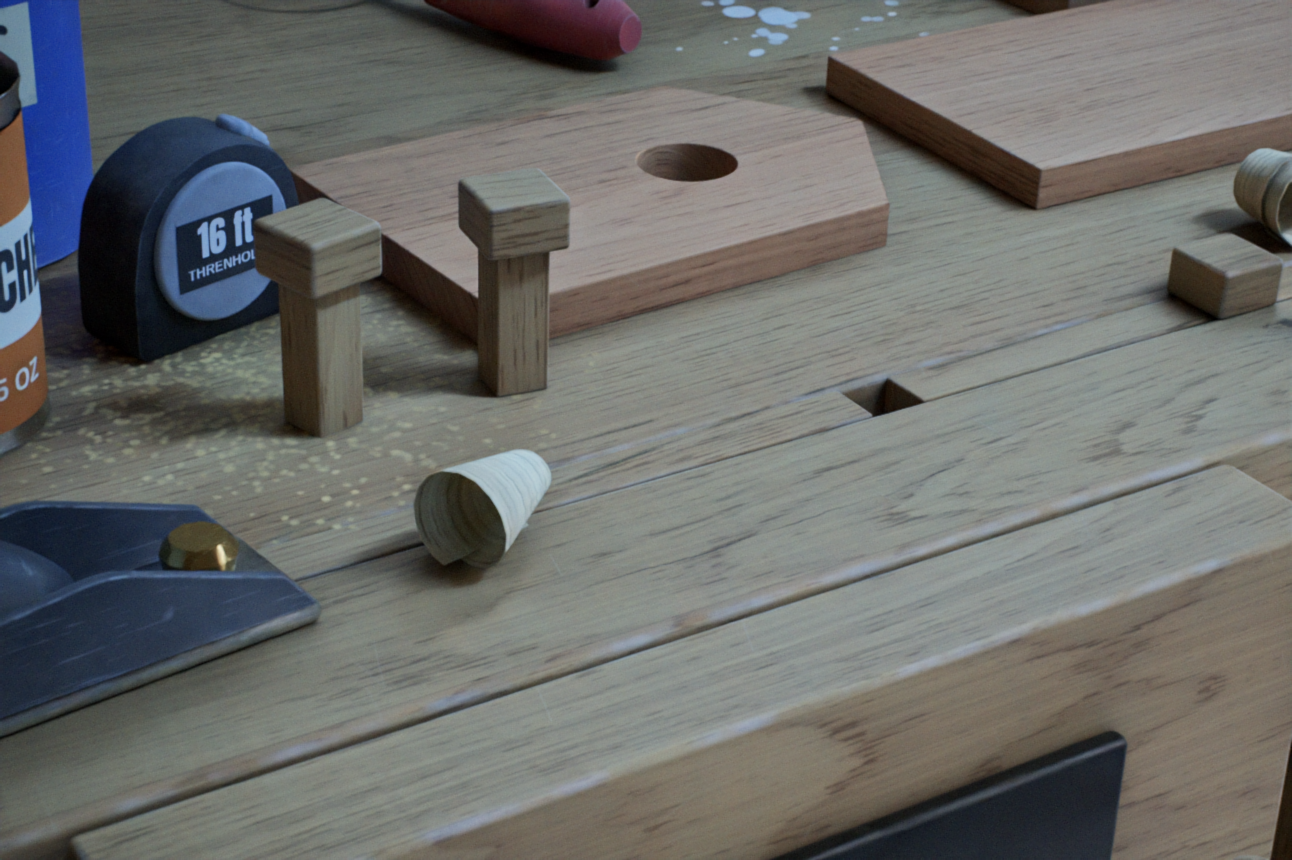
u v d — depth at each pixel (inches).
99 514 26.89
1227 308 34.55
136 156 32.02
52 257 34.82
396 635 27.00
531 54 43.02
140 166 31.87
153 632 25.74
